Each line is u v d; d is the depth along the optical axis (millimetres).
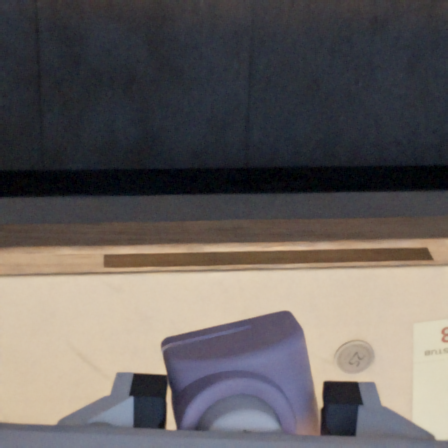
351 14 1446
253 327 289
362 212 1385
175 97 1468
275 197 1426
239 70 1462
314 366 595
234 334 287
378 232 577
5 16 1390
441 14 1461
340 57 1471
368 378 604
